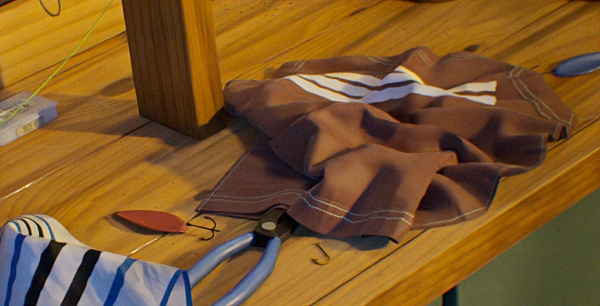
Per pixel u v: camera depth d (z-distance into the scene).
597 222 1.155
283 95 1.180
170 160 1.178
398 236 1.009
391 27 1.341
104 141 1.223
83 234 1.095
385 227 1.013
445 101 1.144
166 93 1.206
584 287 1.171
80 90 1.317
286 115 1.140
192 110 1.188
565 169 1.082
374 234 1.014
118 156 1.196
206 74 1.180
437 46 1.292
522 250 1.097
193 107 1.185
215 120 1.202
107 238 1.085
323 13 1.390
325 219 1.042
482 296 1.079
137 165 1.178
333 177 1.041
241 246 1.037
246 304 0.985
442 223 1.036
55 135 1.245
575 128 1.132
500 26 1.310
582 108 1.158
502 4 1.350
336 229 1.043
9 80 1.341
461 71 1.206
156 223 1.092
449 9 1.357
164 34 1.174
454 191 1.043
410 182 1.034
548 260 1.124
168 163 1.174
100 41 1.399
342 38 1.335
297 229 1.059
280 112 1.145
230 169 1.147
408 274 0.991
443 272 1.017
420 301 1.008
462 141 1.094
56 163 1.201
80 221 1.113
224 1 1.450
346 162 1.049
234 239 1.038
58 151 1.219
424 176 1.040
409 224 1.014
